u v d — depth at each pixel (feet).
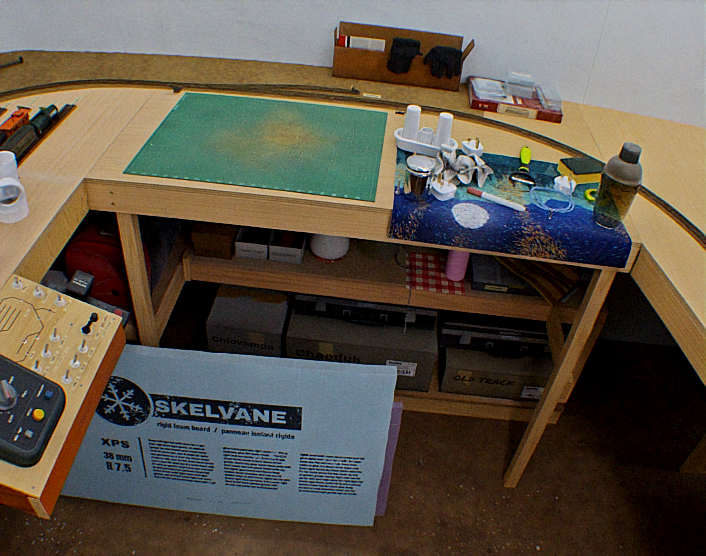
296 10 5.866
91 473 5.785
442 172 4.733
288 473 5.736
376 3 5.771
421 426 7.198
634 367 8.208
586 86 6.130
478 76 6.182
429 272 6.472
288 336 6.722
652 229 4.523
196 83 5.654
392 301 6.361
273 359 5.181
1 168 3.608
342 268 6.400
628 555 6.048
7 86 5.492
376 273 6.389
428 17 5.824
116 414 5.379
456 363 6.957
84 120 5.026
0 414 2.723
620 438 7.258
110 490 5.905
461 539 6.119
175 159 4.606
